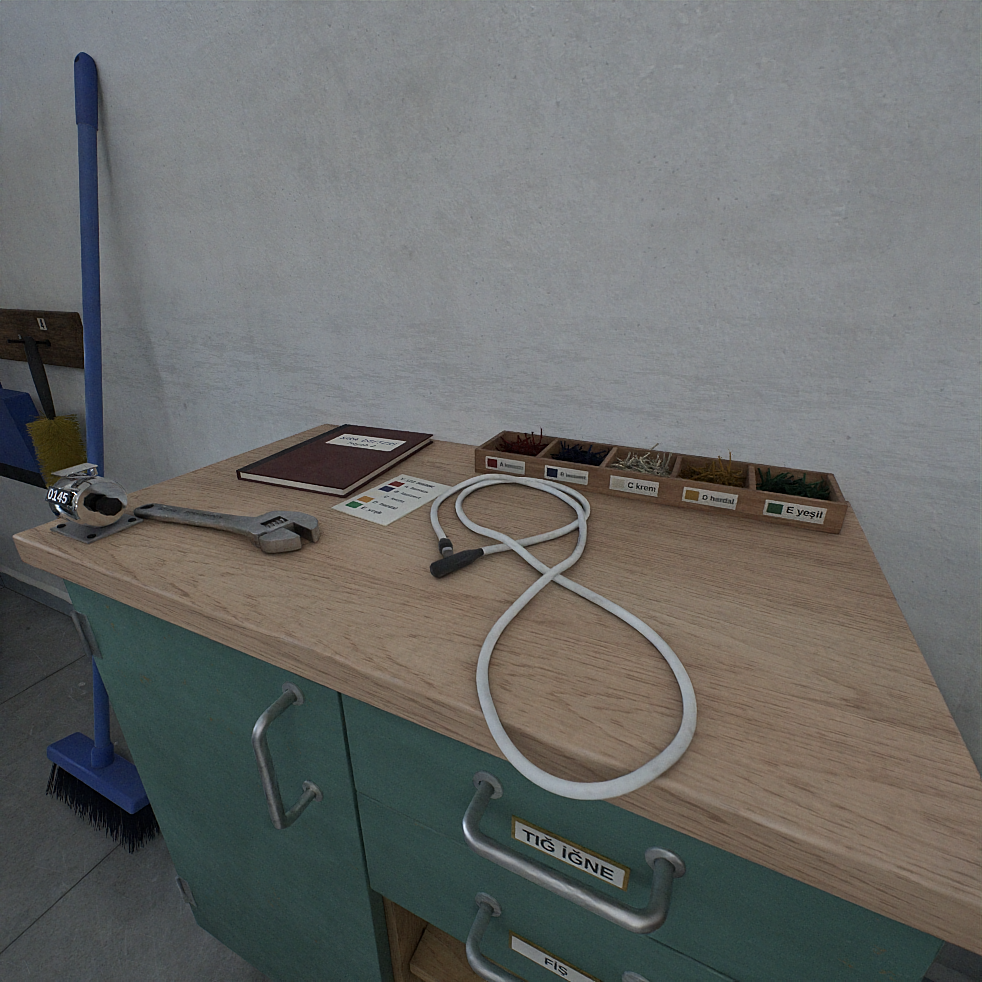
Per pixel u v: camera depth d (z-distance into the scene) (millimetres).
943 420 477
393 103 590
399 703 302
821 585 387
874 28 407
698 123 476
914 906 204
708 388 554
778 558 424
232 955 765
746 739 259
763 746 255
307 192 679
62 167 864
